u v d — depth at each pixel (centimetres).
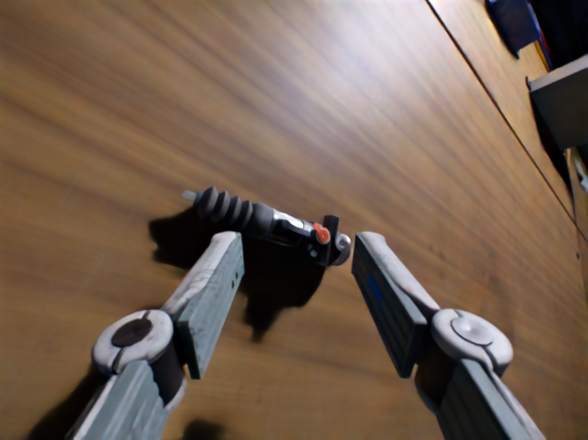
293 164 17.2
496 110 45.5
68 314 9.8
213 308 7.8
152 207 12.0
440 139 30.8
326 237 13.8
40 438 8.9
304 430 14.7
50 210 10.0
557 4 164.7
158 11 13.6
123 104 12.0
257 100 16.4
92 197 10.8
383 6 27.7
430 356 6.2
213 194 11.8
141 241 11.5
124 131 11.8
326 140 19.4
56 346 9.5
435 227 26.9
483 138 39.5
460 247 29.5
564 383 43.5
